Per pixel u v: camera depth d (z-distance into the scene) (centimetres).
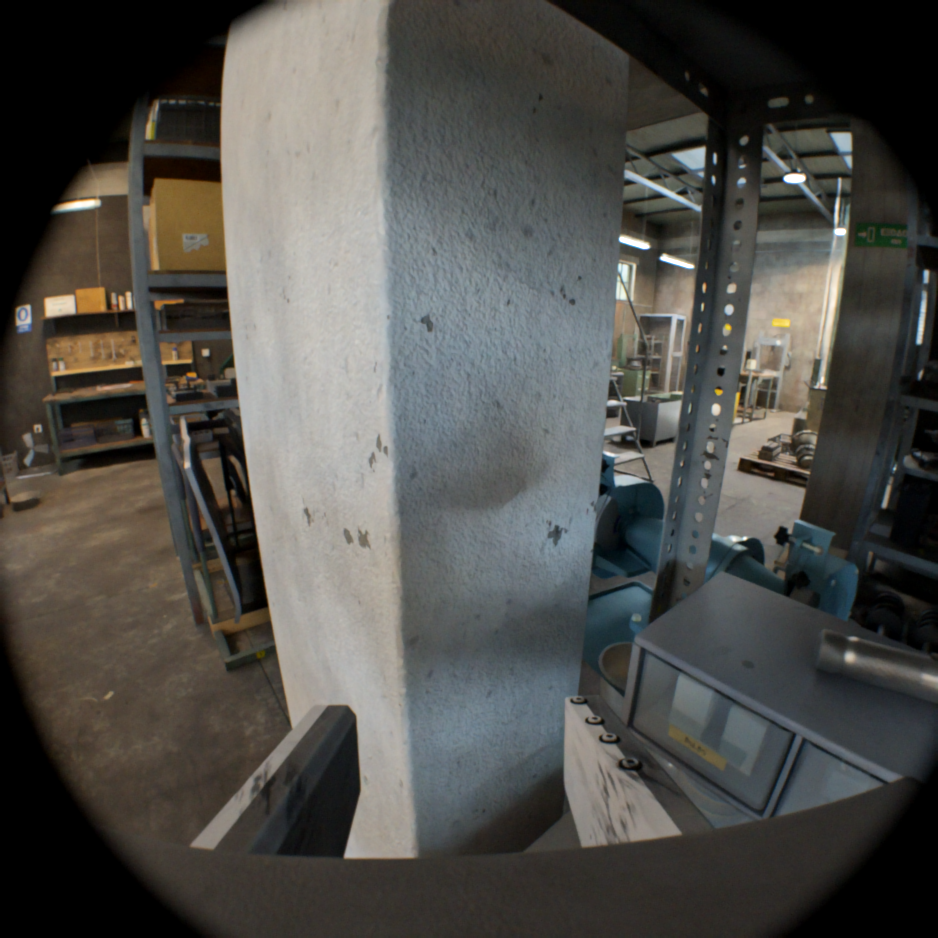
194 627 222.0
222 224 190.3
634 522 101.7
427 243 28.1
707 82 34.9
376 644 38.4
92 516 348.4
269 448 55.6
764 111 35.4
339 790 7.5
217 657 202.2
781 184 780.2
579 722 8.3
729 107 37.6
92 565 272.8
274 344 46.4
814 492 314.0
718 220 41.2
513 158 30.5
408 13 23.0
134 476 452.3
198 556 275.0
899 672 27.6
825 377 681.5
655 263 1203.6
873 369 270.4
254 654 201.2
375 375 29.4
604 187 37.2
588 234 37.3
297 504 49.8
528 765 52.4
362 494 34.7
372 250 26.9
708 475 47.4
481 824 49.1
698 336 43.4
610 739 7.2
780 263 967.5
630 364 1127.5
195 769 145.3
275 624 75.4
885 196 239.2
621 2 26.4
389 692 38.2
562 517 44.5
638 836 5.3
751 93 35.8
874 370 270.1
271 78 36.8
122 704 168.2
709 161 37.9
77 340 477.1
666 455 586.5
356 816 59.1
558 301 36.9
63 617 217.2
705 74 34.4
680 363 1202.4
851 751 24.7
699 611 39.7
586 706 8.8
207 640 213.2
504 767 49.0
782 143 592.4
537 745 52.5
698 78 33.9
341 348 32.9
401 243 27.0
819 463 308.1
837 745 25.3
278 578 65.6
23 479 433.8
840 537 304.5
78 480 435.4
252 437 62.6
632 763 6.4
